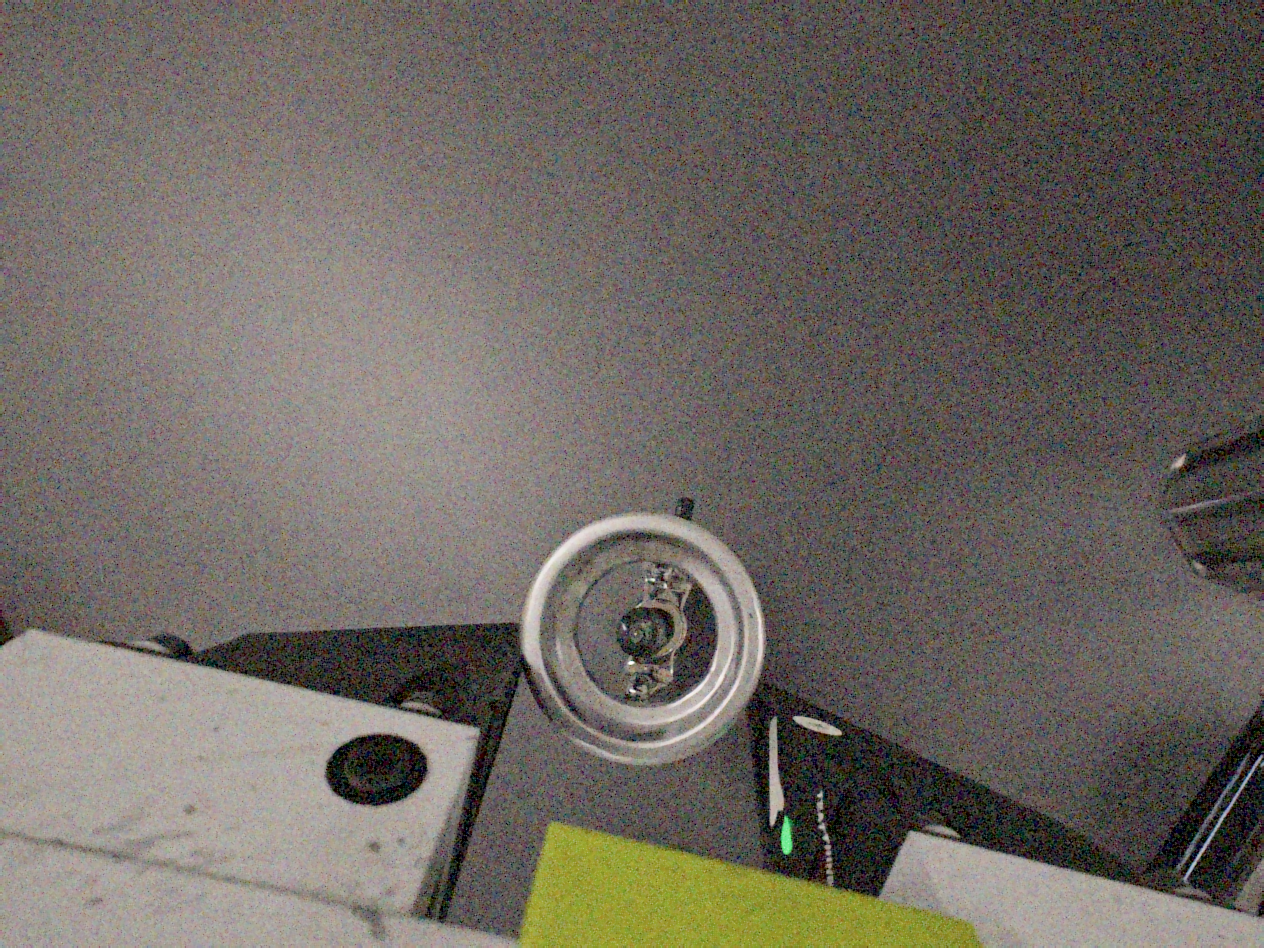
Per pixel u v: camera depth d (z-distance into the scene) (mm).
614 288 294
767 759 117
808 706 122
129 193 323
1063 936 61
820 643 258
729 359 283
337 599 277
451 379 292
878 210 291
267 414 296
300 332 302
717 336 286
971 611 256
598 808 253
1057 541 258
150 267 315
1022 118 293
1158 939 64
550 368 289
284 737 60
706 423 279
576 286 295
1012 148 291
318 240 310
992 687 250
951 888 63
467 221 306
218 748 57
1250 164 281
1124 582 254
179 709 60
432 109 319
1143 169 284
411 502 283
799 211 294
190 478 293
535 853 252
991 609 256
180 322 308
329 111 323
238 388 299
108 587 286
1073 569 256
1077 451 264
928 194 290
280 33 334
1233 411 262
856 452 271
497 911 250
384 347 297
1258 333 267
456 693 86
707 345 285
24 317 315
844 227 290
